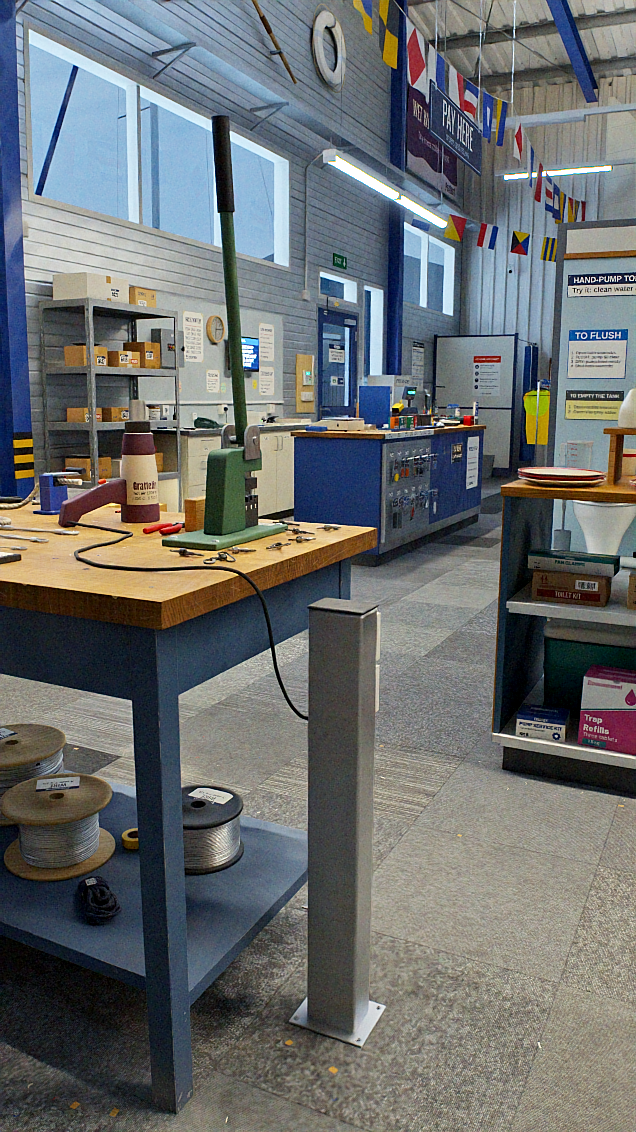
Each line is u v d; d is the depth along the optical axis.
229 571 1.301
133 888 1.660
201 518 1.715
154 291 6.343
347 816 1.464
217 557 1.403
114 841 1.823
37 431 5.851
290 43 8.377
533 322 13.596
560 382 4.634
